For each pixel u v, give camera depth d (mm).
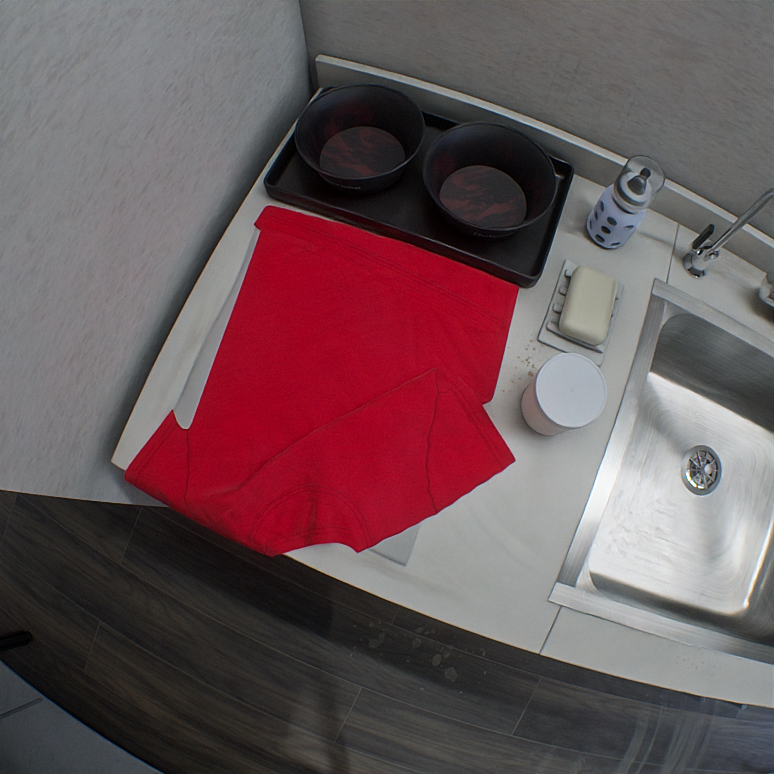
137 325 584
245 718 1311
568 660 542
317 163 658
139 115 423
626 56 471
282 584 1408
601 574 720
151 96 424
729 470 755
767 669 528
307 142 630
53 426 485
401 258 638
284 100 677
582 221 663
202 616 1380
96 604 1374
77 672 1317
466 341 620
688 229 665
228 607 1389
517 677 1350
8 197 317
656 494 748
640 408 777
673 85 475
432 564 568
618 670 537
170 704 1311
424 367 614
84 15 290
